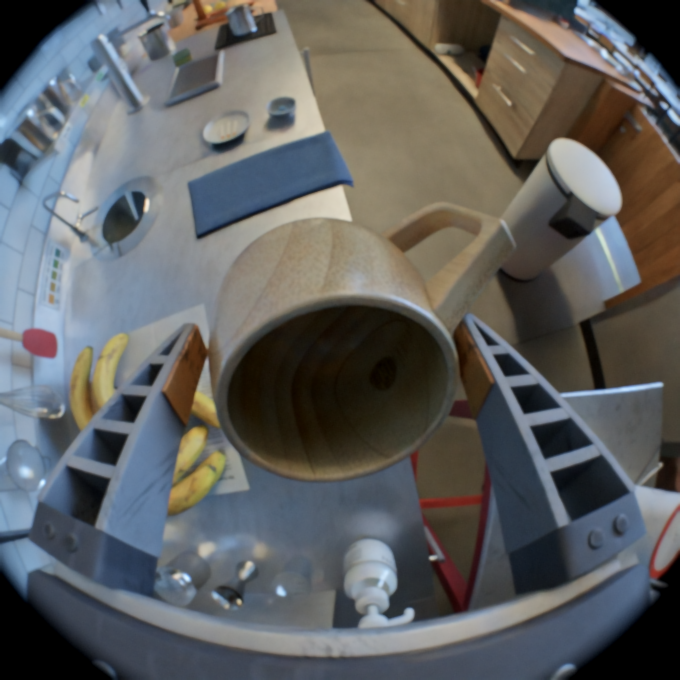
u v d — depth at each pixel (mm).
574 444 59
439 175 1554
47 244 439
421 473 1240
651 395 376
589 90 831
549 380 1291
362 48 1915
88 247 523
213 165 542
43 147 325
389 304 73
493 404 73
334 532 394
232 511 405
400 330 150
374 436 121
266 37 680
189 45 723
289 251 86
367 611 239
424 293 86
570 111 1018
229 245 497
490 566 341
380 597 253
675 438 656
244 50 664
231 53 665
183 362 85
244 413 109
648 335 842
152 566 50
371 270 79
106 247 483
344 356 166
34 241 409
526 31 785
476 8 1260
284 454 108
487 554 347
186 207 522
